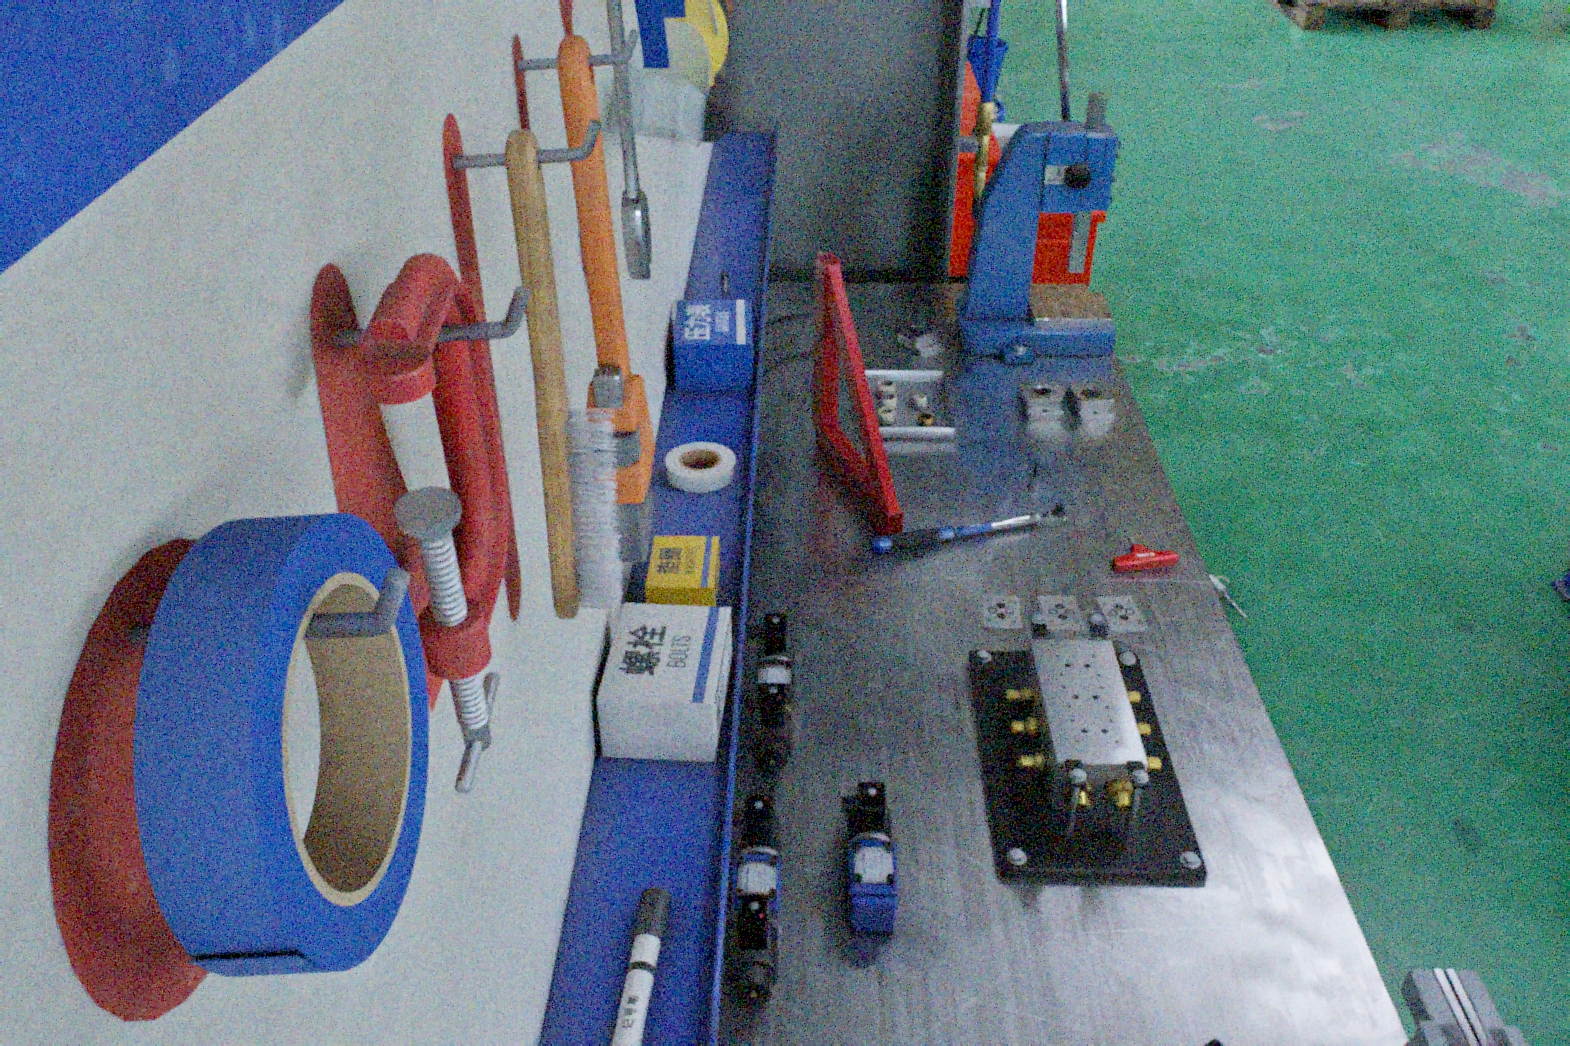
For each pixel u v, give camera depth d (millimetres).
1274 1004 1195
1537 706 2753
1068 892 1299
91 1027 302
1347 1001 1198
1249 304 4387
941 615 1663
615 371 807
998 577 1730
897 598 1692
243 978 383
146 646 287
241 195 375
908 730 1489
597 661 1036
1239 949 1244
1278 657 2882
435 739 579
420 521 446
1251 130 5897
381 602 308
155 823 280
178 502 339
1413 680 2820
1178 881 1311
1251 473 3509
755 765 1443
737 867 1262
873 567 1749
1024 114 6107
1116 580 1725
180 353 340
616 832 962
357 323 471
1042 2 7914
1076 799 1311
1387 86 6439
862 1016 1183
